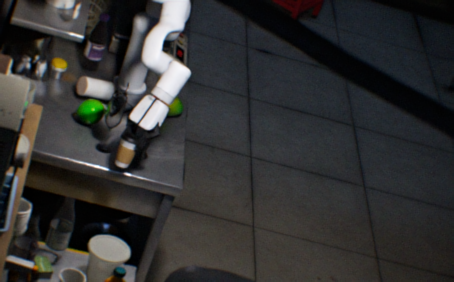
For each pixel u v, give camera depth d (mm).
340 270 5665
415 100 1219
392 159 6679
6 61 3468
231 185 5983
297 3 7570
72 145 4275
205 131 6331
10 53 4566
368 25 8071
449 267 5962
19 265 3393
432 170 6711
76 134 4341
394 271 5791
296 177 6225
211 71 6890
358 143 6713
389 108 7172
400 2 8483
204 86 6722
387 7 8420
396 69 7641
